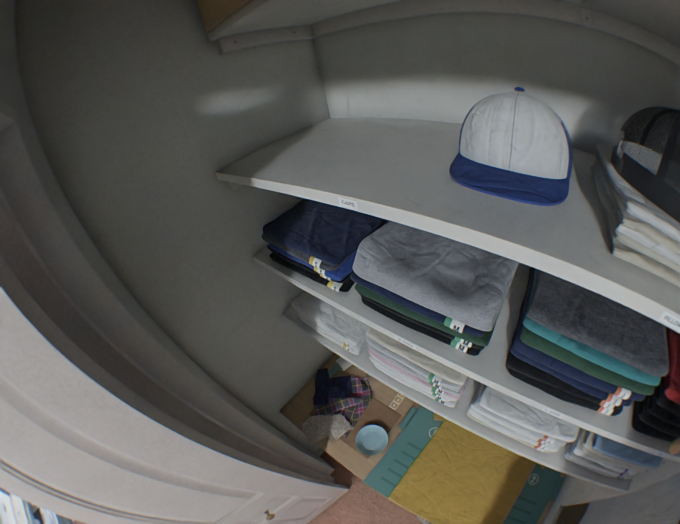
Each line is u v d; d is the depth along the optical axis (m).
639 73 0.149
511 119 0.226
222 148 0.524
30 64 0.139
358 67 0.554
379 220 0.536
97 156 0.331
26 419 0.116
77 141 0.289
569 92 0.289
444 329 0.369
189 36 0.356
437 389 0.499
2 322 0.098
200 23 0.355
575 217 0.208
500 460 0.660
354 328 0.672
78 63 0.221
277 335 0.859
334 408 0.971
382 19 0.413
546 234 0.200
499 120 0.236
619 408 0.200
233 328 0.711
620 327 0.187
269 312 0.799
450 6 0.313
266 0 0.262
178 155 0.456
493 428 0.444
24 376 0.118
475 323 0.306
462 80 0.426
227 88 0.472
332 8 0.382
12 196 0.154
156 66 0.342
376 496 1.250
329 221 0.570
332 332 0.680
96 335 0.266
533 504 0.485
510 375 0.329
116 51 0.267
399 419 0.896
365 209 0.306
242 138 0.550
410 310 0.401
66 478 0.153
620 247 0.151
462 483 0.643
